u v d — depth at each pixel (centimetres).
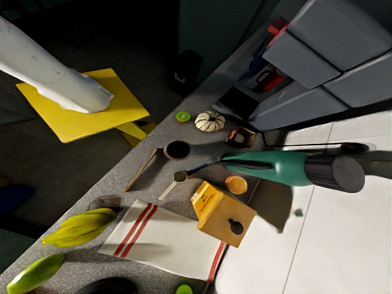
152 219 27.9
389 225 14.6
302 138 35.6
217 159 35.6
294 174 14.9
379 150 19.6
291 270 18.6
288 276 18.5
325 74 16.5
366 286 13.2
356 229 16.4
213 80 42.9
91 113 35.9
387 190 16.6
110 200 26.9
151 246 26.7
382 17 12.0
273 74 39.4
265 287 19.7
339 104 19.3
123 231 26.0
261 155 20.6
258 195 34.0
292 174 15.0
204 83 41.5
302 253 19.0
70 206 90.9
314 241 18.8
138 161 30.3
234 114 37.6
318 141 30.6
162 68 140.8
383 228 14.8
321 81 17.5
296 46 15.2
